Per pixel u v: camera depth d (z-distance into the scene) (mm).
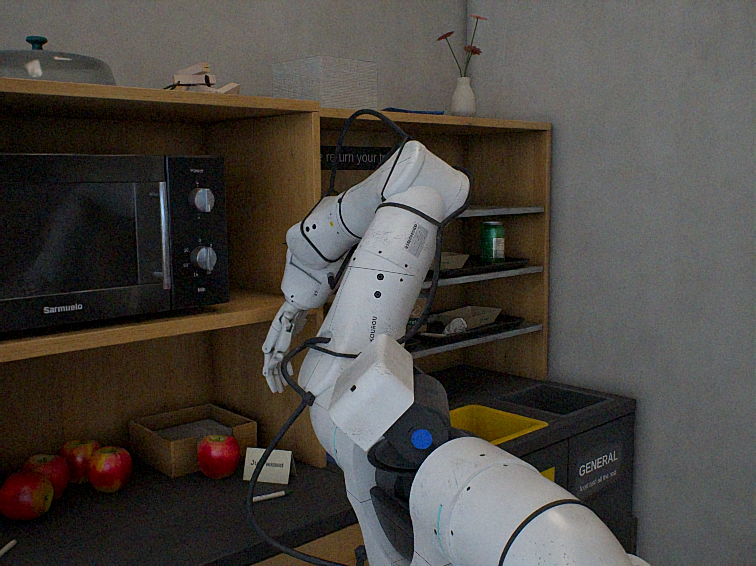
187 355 1757
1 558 1191
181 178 1311
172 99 1267
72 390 1587
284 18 1882
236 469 1548
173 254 1313
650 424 2009
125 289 1261
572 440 1824
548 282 2194
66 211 1195
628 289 2018
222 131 1683
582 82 2058
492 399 2010
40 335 1189
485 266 1987
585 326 2121
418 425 688
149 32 1656
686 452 1945
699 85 1837
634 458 2051
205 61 1750
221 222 1370
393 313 936
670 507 1990
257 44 1837
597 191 2056
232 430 1588
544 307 2167
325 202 1240
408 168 972
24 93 1115
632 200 1987
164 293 1308
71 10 1543
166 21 1679
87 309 1221
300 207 1512
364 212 1084
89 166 1204
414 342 1878
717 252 1843
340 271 1254
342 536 1357
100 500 1404
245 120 1617
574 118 2086
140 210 1267
